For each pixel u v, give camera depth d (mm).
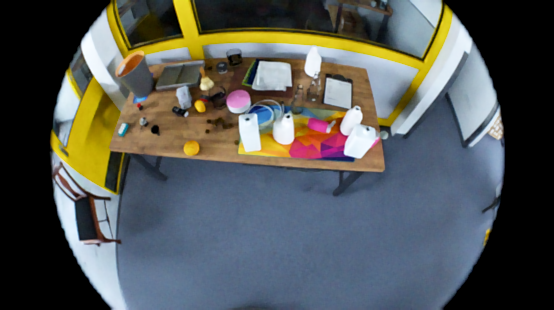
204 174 1825
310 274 1499
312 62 1121
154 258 1500
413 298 1294
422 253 1497
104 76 1137
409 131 1844
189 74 1241
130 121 1115
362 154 976
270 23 2712
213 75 1233
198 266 1507
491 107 1127
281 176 1823
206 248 1574
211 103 1147
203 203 1724
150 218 1648
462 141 1945
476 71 1315
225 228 1647
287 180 1810
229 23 2742
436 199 1706
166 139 1061
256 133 881
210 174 1825
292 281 1477
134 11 2833
